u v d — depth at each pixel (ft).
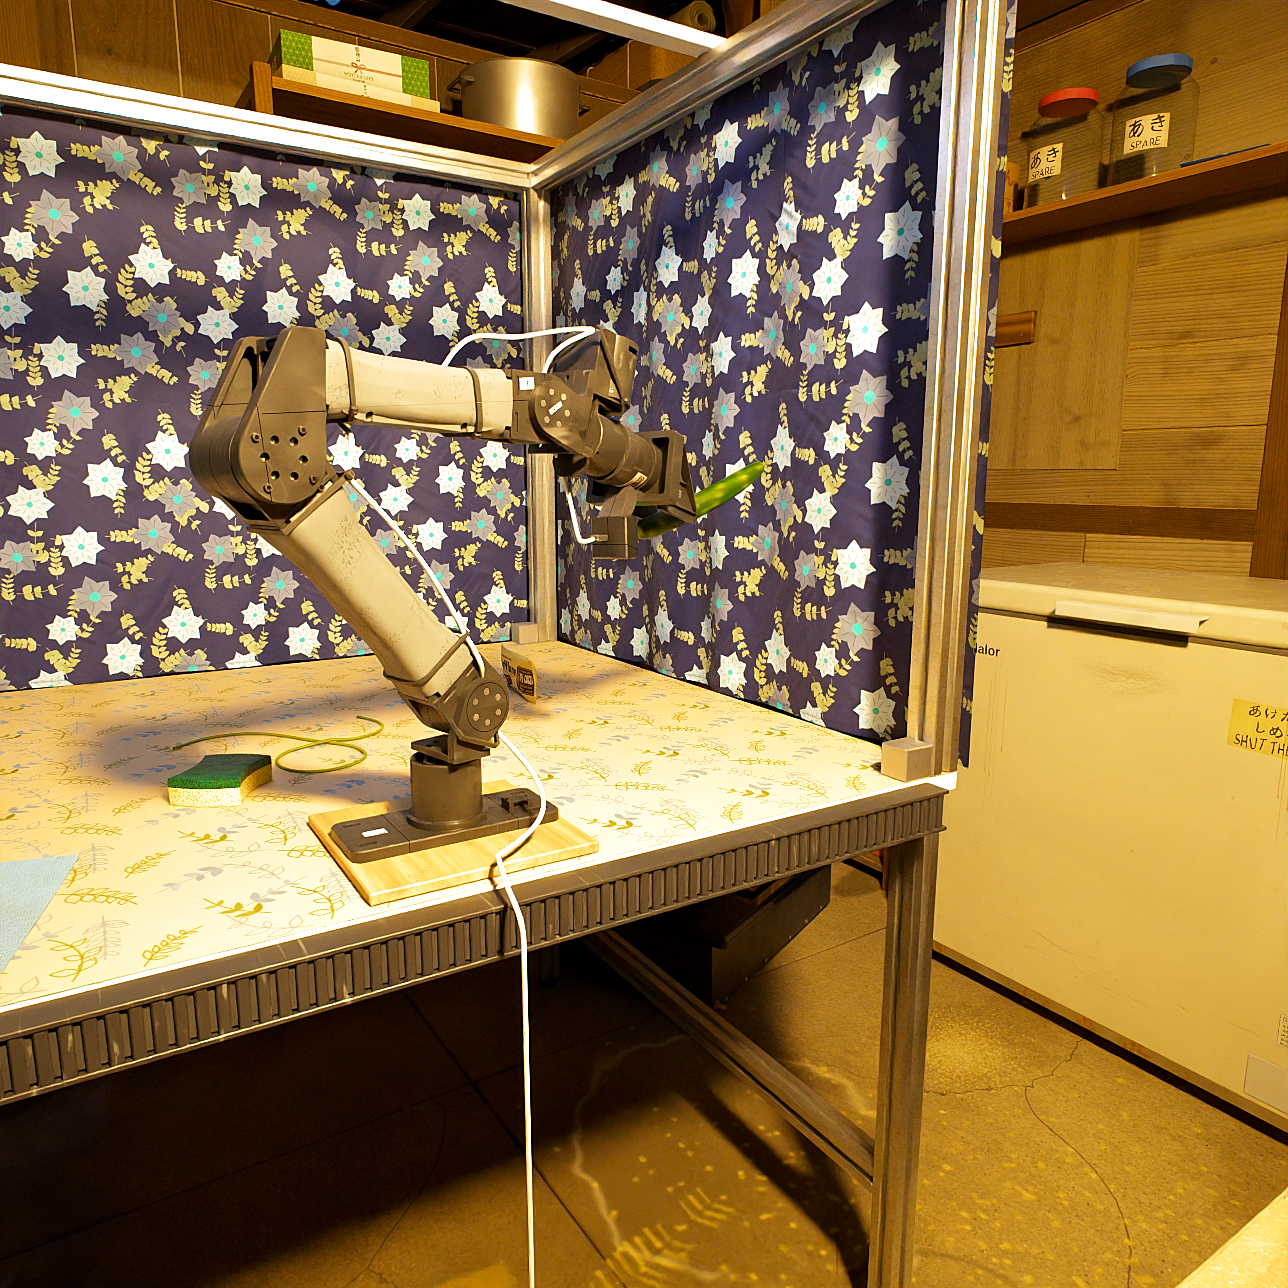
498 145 6.866
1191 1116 5.065
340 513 2.252
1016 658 5.790
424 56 7.515
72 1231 4.286
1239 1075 4.921
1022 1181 4.598
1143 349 6.914
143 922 2.218
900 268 3.439
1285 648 4.540
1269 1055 4.786
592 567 5.539
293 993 2.092
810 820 2.903
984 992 6.274
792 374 3.929
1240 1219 4.365
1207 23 6.315
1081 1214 4.393
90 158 4.424
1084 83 7.065
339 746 3.650
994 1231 4.294
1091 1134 4.926
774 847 2.796
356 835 2.575
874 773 3.329
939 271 3.057
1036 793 5.767
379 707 4.260
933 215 3.304
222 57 6.747
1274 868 4.679
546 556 5.866
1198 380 6.600
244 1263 4.115
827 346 3.730
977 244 3.020
